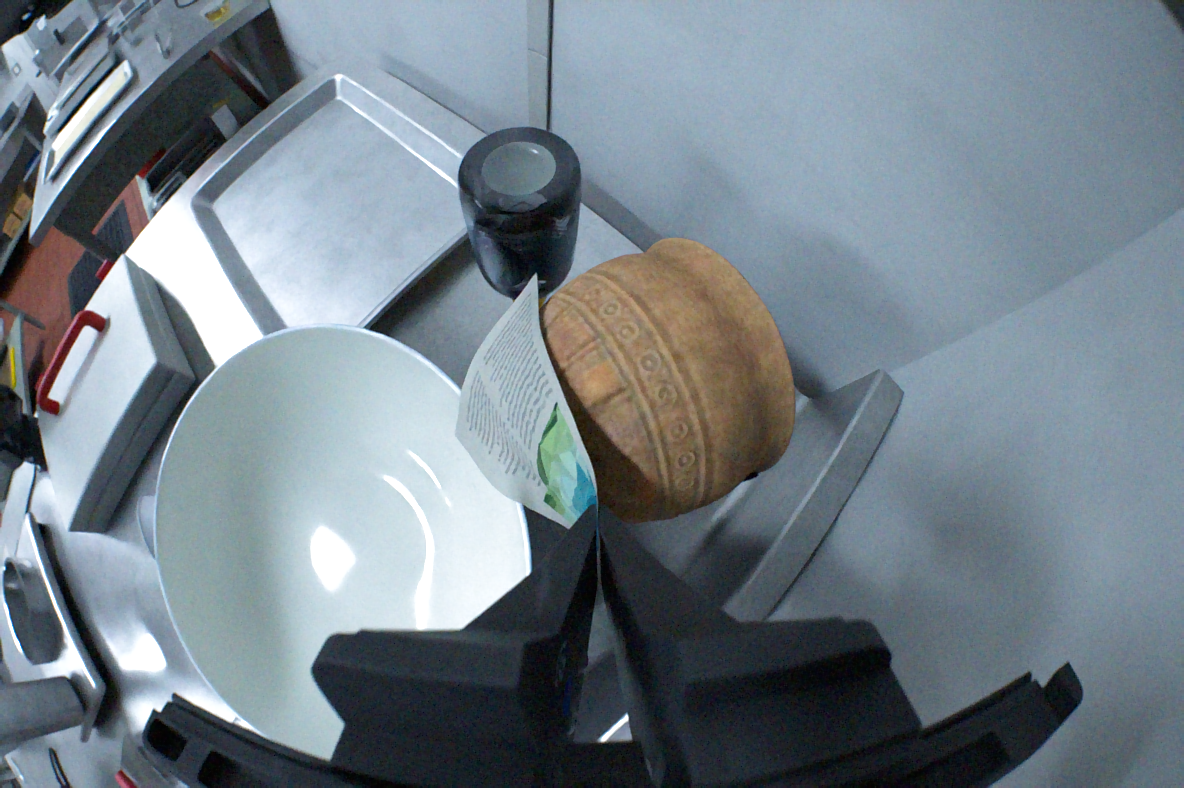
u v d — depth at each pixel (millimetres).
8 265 1101
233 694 174
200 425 220
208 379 211
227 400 233
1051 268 143
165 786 184
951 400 202
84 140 379
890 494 203
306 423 282
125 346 251
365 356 253
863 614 156
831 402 306
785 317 365
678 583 79
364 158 379
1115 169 76
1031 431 125
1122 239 92
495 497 262
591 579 100
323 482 291
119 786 154
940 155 161
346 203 364
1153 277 69
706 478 151
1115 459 72
